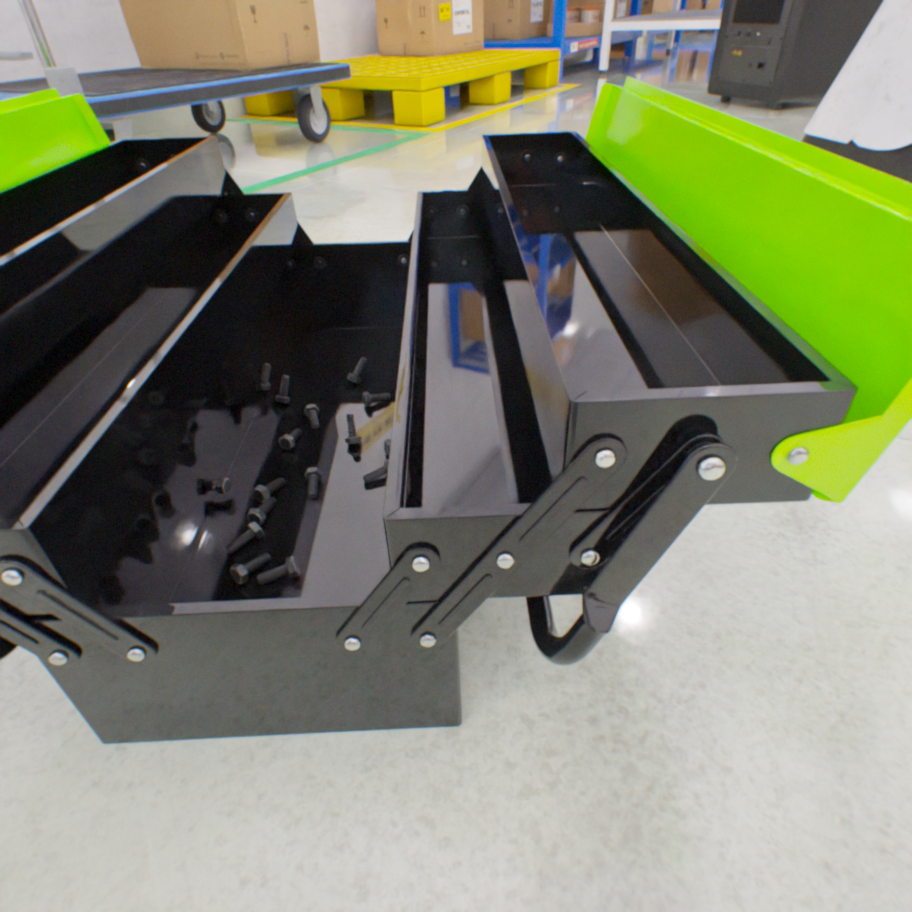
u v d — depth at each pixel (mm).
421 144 1743
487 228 684
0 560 242
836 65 1962
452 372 435
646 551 236
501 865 280
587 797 303
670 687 349
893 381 220
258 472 522
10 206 462
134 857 288
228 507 486
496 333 485
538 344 274
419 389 417
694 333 340
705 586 408
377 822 296
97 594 332
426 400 405
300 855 286
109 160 600
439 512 239
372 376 654
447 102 2458
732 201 348
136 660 278
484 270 601
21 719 346
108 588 342
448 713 323
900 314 222
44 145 544
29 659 378
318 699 312
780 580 410
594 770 313
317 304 734
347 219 1149
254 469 526
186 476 444
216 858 287
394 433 285
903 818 291
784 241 295
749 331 278
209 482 484
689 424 212
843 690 345
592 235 513
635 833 289
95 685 298
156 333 494
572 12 3297
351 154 1653
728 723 331
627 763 315
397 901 271
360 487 501
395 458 269
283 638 280
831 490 231
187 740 333
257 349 616
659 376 318
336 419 586
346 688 306
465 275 592
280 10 1577
